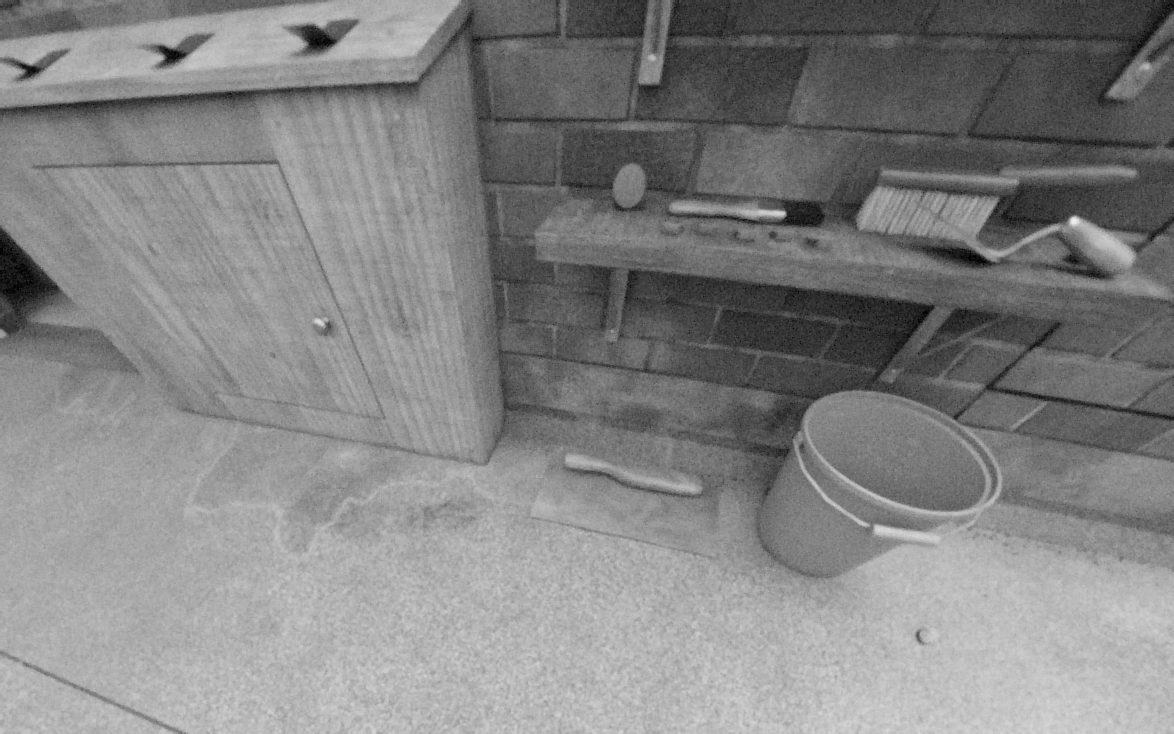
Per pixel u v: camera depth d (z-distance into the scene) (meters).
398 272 0.624
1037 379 0.613
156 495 0.977
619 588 0.783
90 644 0.753
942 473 0.650
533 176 0.600
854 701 0.648
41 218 0.718
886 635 0.708
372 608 0.777
